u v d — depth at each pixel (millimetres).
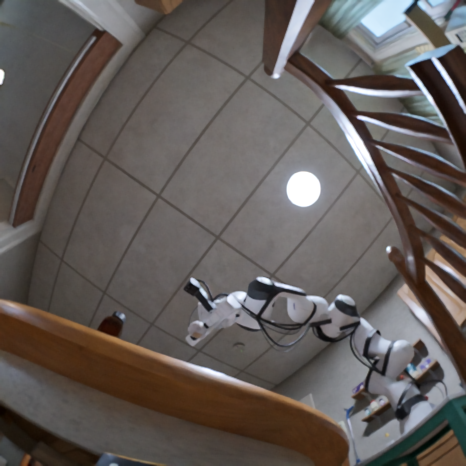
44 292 2348
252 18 1407
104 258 2173
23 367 192
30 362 204
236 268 2203
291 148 1833
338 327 895
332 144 1806
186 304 2345
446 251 191
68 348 187
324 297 2320
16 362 195
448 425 387
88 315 2435
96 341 196
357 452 1288
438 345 1348
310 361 2653
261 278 798
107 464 89
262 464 210
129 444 166
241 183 1942
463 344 175
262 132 1794
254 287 767
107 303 2364
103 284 2277
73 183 1908
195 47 1516
